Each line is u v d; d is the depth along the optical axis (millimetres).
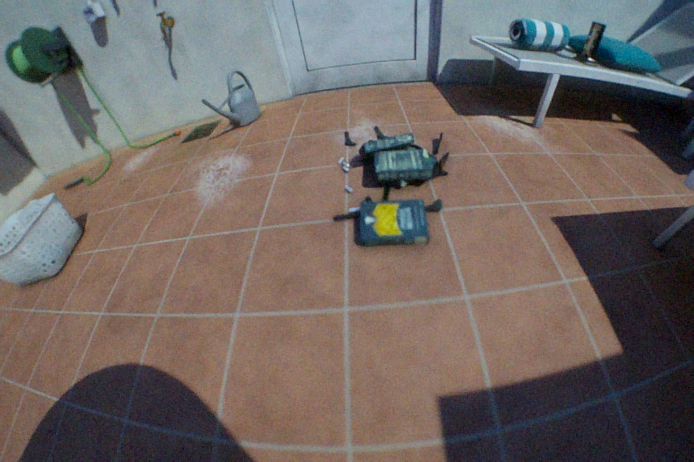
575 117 1132
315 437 408
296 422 426
